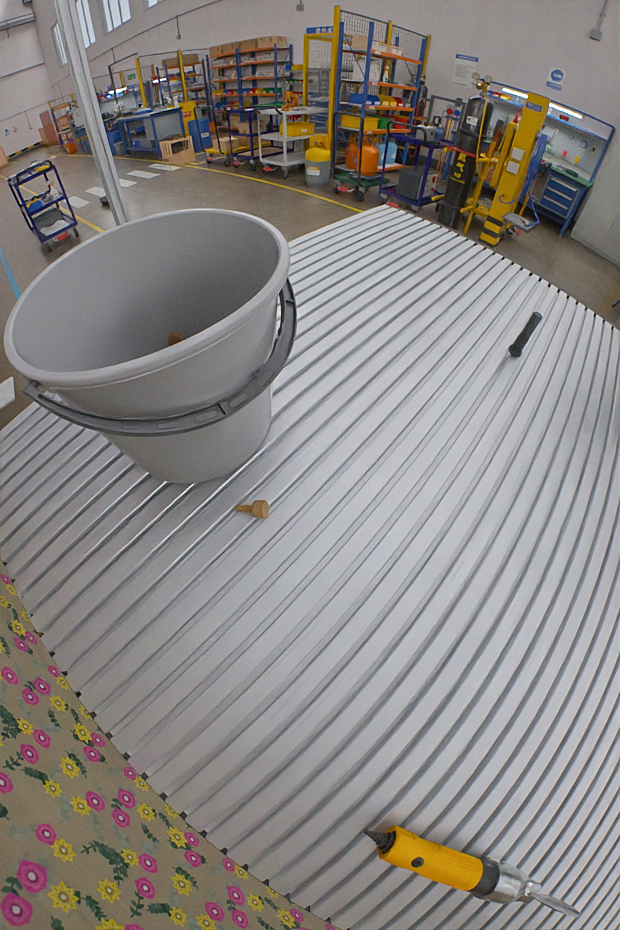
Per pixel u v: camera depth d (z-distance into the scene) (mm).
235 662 312
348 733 276
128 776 225
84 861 102
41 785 139
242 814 225
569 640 311
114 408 233
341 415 471
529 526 389
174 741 263
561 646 308
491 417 492
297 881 182
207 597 346
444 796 232
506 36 1954
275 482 418
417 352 541
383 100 2790
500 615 342
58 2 108
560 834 182
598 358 576
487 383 514
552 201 2929
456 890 162
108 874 104
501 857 178
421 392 496
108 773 208
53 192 2288
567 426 474
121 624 323
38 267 2515
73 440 444
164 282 388
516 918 121
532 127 1455
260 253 319
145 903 96
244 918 122
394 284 647
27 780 132
